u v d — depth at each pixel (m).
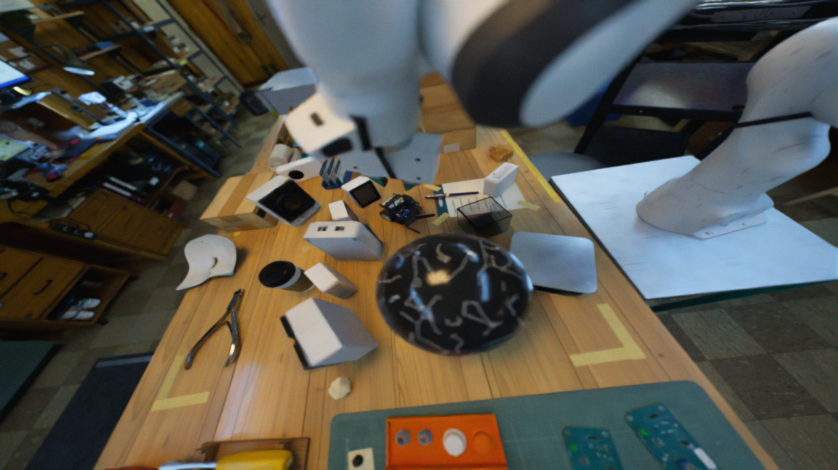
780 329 0.994
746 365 0.939
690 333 1.033
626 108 1.117
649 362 0.337
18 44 1.887
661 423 0.295
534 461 0.293
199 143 2.446
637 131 1.667
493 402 0.335
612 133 1.696
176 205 2.230
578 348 0.361
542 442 0.302
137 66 2.727
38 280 1.331
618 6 0.102
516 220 0.532
